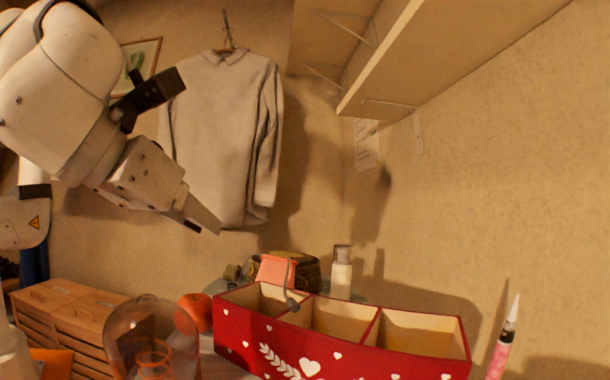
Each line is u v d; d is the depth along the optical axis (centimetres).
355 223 83.0
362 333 22.9
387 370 13.4
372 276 64.2
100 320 64.1
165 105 84.4
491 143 24.3
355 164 85.0
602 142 7.3
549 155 14.5
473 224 28.0
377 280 60.5
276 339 20.0
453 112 32.5
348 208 91.9
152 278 99.9
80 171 14.6
